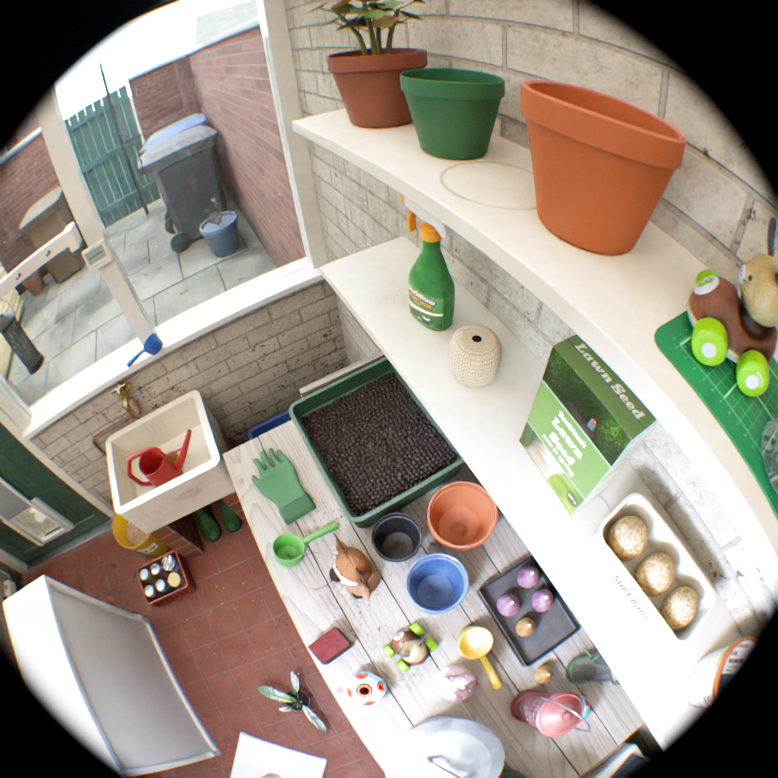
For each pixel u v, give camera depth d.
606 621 0.395
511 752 0.581
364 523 0.892
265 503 0.984
